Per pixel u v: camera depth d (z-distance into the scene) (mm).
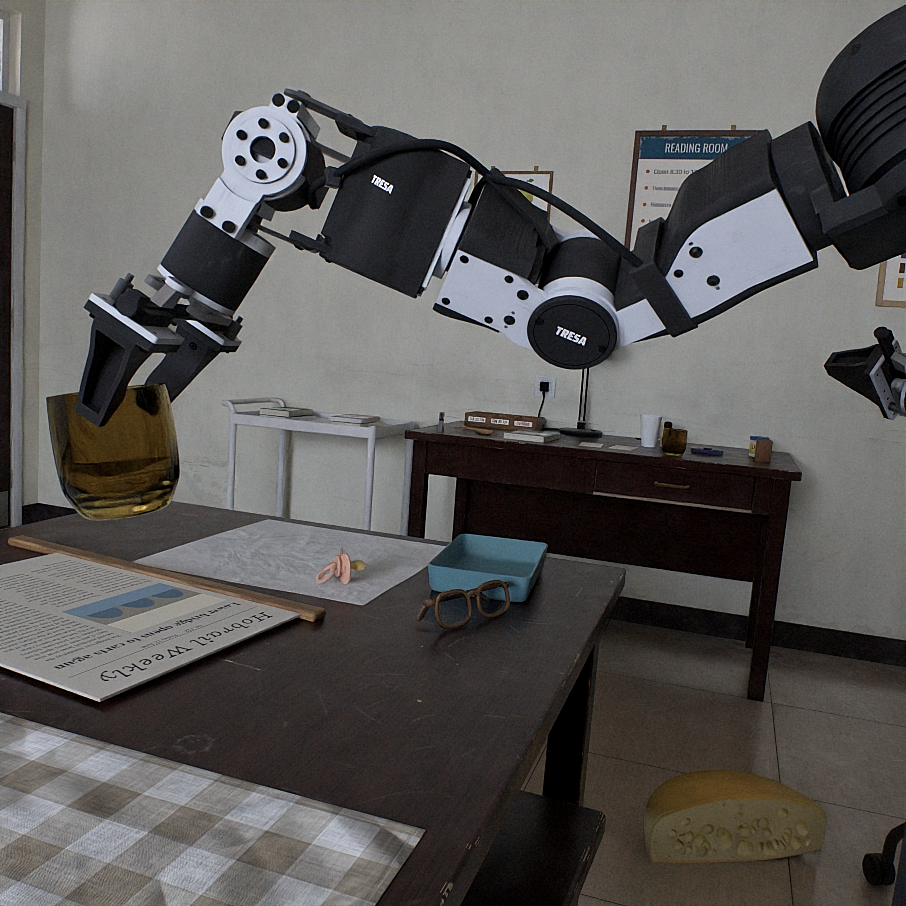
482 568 1135
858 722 2489
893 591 2997
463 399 3468
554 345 528
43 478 4262
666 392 3194
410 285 517
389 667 769
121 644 758
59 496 4238
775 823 1737
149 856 463
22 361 4094
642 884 1641
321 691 705
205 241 509
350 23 3468
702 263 473
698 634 3226
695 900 1600
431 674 760
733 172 456
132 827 489
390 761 594
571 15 3169
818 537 3064
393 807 534
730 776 1824
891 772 2179
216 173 3749
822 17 2887
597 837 1045
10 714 620
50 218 4084
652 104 3105
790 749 2281
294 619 883
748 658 2992
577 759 1177
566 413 3331
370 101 3473
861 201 409
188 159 3790
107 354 491
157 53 3791
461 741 632
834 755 2260
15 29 3866
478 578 998
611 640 3090
